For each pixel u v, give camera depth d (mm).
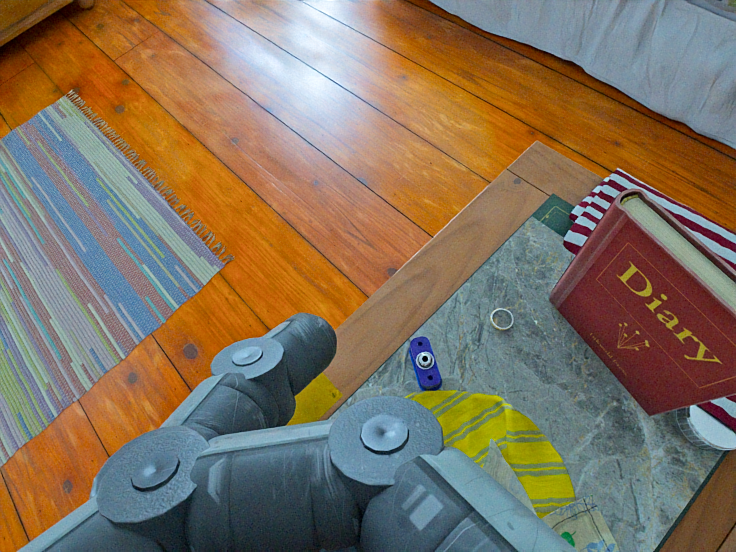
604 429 322
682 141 1315
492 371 353
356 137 1516
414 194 1370
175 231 1440
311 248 1337
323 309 1238
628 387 326
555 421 329
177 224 1452
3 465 1166
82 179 1623
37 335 1336
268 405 93
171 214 1477
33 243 1514
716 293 208
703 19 1111
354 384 369
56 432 1188
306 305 1252
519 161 448
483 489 51
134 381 1223
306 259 1322
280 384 100
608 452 315
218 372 97
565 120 1416
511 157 1380
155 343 1268
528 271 388
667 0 1140
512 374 350
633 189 241
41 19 2062
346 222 1361
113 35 2055
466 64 1602
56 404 1223
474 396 343
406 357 369
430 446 58
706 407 298
